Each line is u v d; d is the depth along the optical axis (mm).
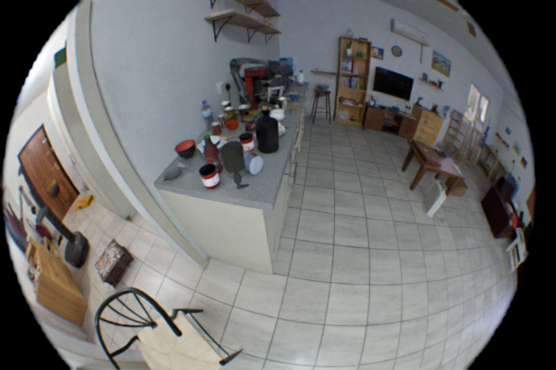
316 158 2238
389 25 1388
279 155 759
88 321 576
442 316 579
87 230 1483
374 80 2314
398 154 2278
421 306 762
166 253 1351
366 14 1420
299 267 1242
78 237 1107
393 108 2492
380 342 678
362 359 617
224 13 600
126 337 666
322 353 730
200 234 963
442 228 1229
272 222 886
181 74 692
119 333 666
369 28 1632
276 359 732
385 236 1331
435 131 2161
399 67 1953
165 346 484
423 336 544
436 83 1663
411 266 1059
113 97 372
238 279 1196
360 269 1158
